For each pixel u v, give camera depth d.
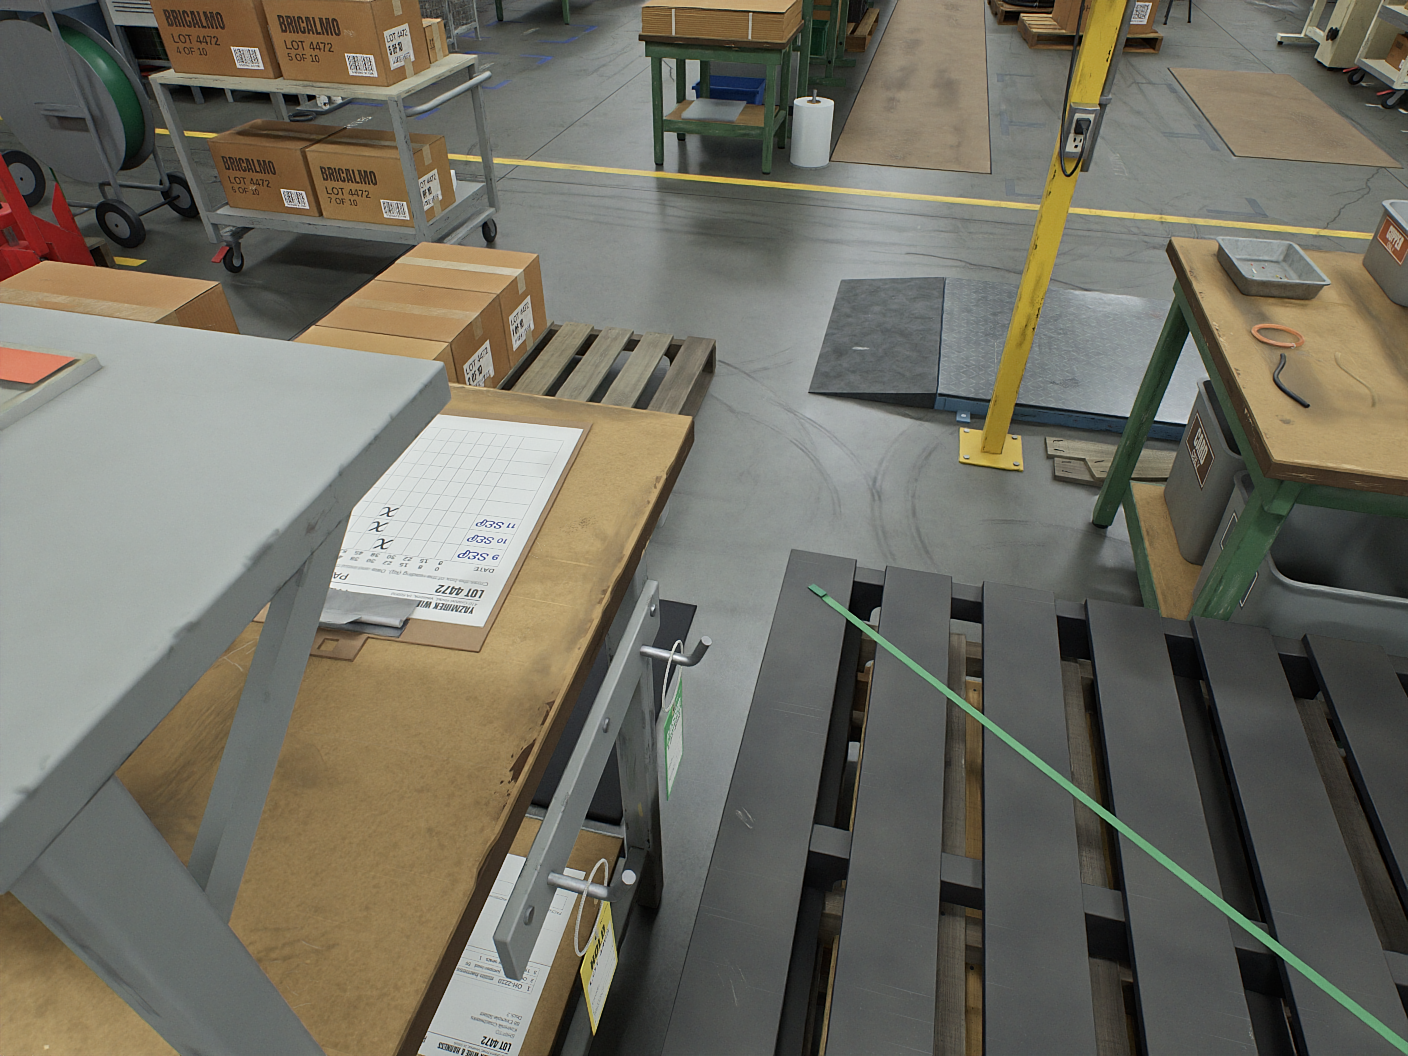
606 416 0.895
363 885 0.502
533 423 0.878
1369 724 1.170
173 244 3.665
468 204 3.439
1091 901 0.993
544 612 0.675
